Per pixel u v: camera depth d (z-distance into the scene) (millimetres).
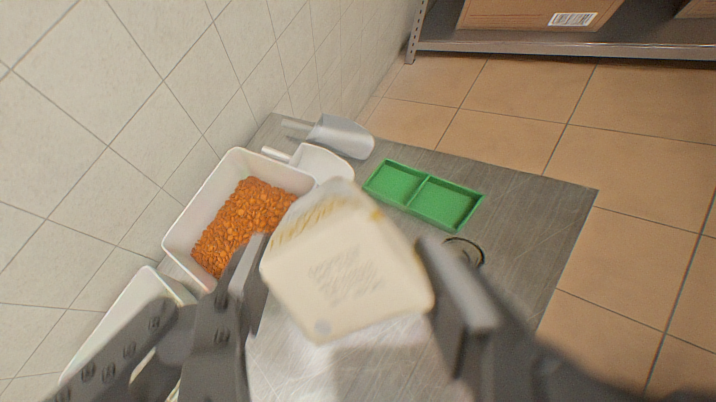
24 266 390
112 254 504
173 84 445
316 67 770
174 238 504
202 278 438
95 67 348
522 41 955
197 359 55
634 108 818
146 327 73
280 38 597
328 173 513
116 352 67
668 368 584
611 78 881
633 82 850
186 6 404
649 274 656
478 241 367
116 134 408
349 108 1116
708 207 665
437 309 70
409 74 1230
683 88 791
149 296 518
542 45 920
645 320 627
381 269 71
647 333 617
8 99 297
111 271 520
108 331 476
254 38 538
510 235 355
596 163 797
